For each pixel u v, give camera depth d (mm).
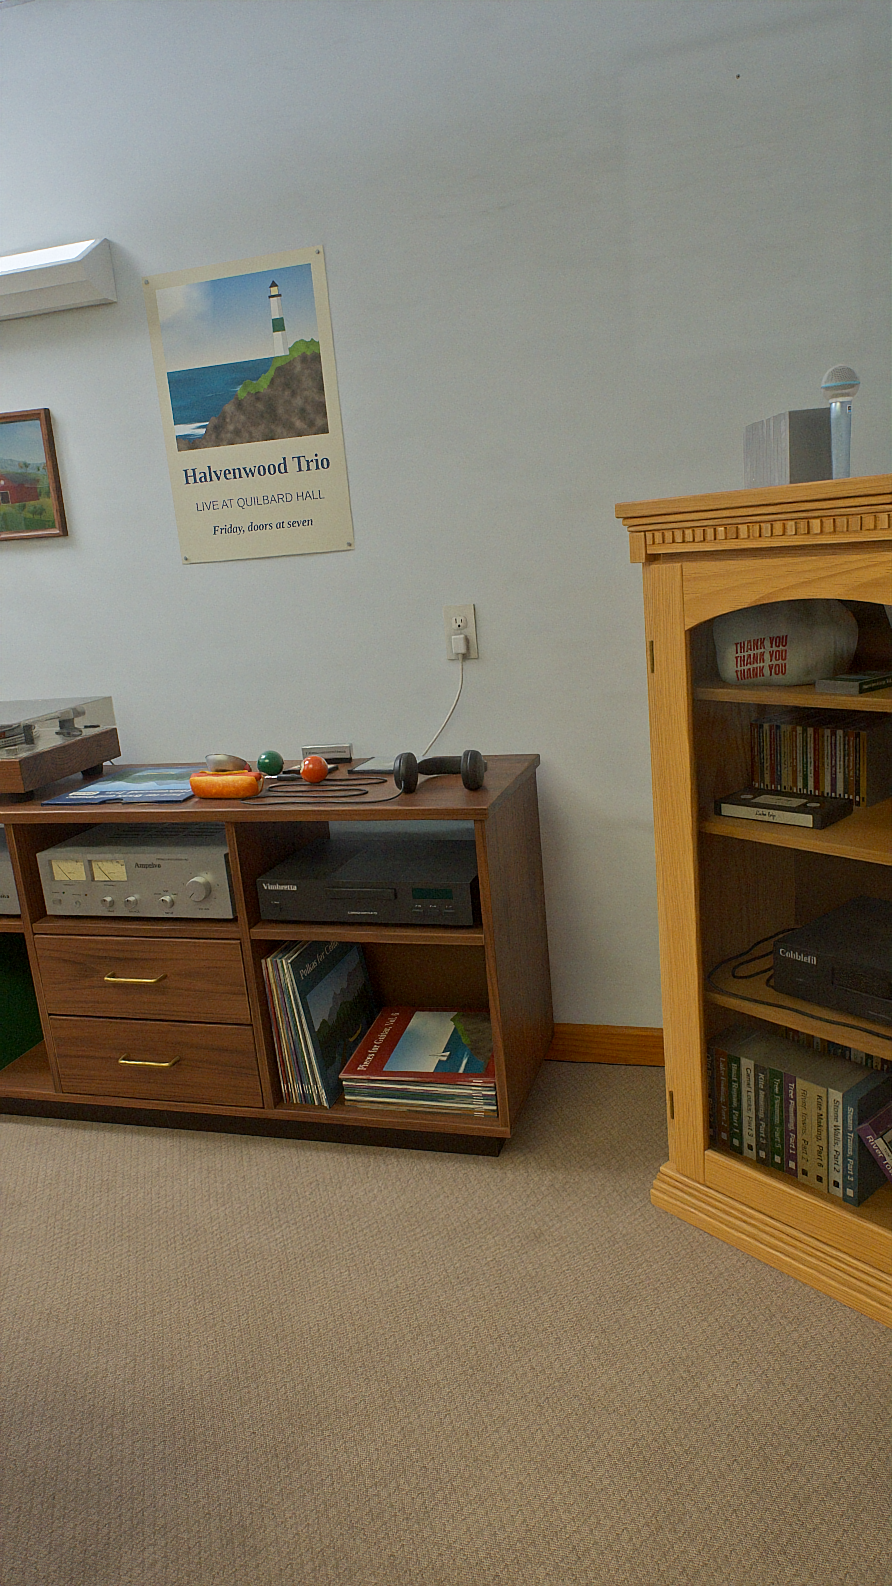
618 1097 2241
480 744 2305
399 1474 1378
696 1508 1294
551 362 2073
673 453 2051
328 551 2293
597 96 1938
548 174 1992
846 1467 1332
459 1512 1317
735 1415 1423
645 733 2199
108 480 2397
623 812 2253
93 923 2163
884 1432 1377
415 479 2203
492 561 2200
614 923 2320
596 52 1921
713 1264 1715
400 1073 2078
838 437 1506
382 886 1964
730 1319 1594
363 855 2138
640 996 2345
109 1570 1281
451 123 2017
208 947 2080
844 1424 1395
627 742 2214
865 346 1917
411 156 2051
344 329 2168
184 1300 1739
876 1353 1507
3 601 2551
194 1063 2159
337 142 2083
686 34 1876
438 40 1989
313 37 2048
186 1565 1278
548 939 2373
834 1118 1689
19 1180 2127
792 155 1876
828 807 1625
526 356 2083
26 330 2363
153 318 2273
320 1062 2110
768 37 1843
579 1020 2400
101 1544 1316
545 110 1967
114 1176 2111
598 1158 2030
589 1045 2393
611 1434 1411
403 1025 2284
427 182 2055
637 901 2293
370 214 2099
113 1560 1293
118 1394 1553
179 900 2103
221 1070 2144
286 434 2254
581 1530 1279
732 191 1916
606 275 2007
